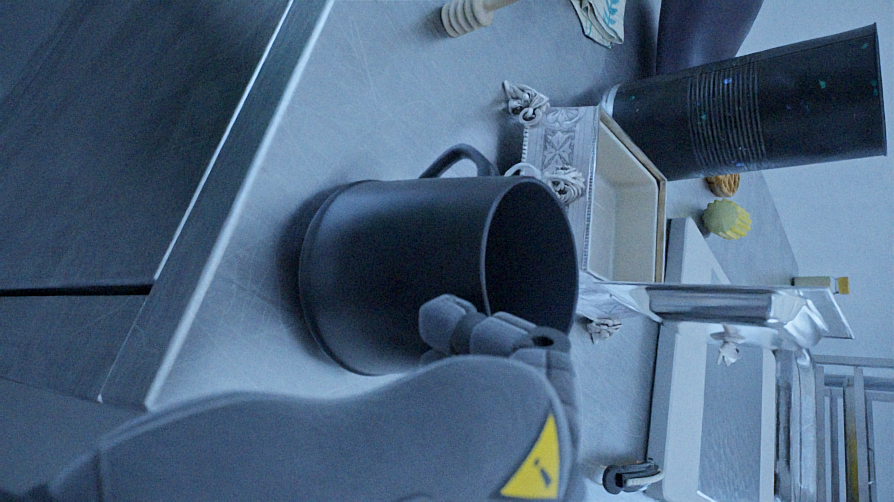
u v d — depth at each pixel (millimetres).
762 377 890
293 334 249
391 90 308
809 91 430
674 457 557
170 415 89
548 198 243
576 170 356
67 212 364
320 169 267
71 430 964
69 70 606
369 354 238
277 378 242
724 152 480
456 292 201
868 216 1296
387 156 302
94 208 336
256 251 238
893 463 1996
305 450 89
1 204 488
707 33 591
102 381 233
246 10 346
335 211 247
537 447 109
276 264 245
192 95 330
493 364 112
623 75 573
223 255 226
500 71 394
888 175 1165
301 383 251
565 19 478
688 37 597
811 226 1386
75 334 272
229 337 226
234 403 91
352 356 245
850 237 1390
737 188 856
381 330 224
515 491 106
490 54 386
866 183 1203
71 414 966
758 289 283
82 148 419
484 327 172
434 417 100
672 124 492
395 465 94
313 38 270
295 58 267
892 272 1484
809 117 434
